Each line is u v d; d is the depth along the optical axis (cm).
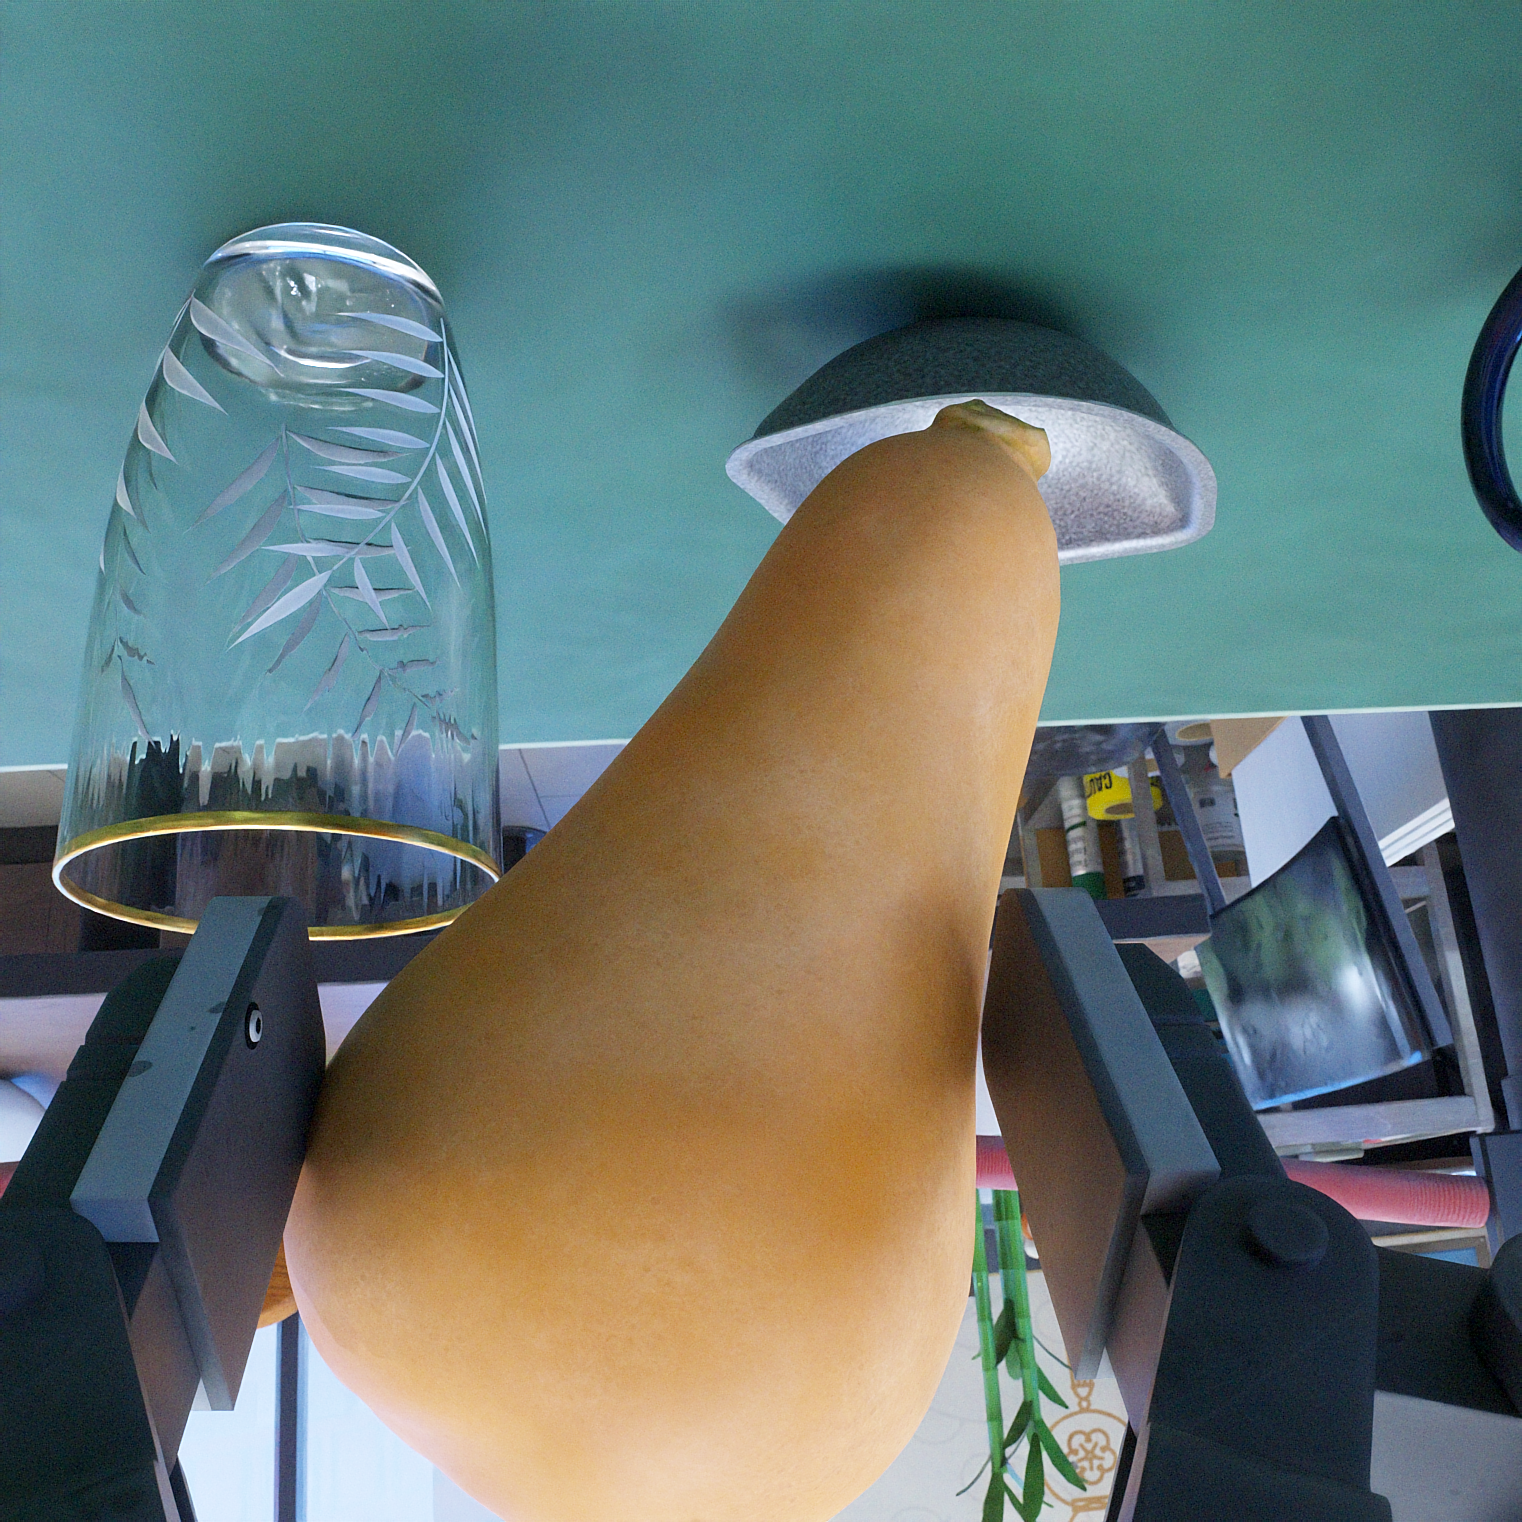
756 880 11.7
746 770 12.3
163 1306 8.6
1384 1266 8.8
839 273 24.1
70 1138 9.3
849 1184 10.9
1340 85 20.4
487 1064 10.9
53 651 36.0
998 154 21.5
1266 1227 8.2
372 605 18.7
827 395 23.2
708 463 29.7
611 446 28.8
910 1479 352.5
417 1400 10.7
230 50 18.5
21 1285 7.5
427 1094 11.0
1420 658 42.9
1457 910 411.2
